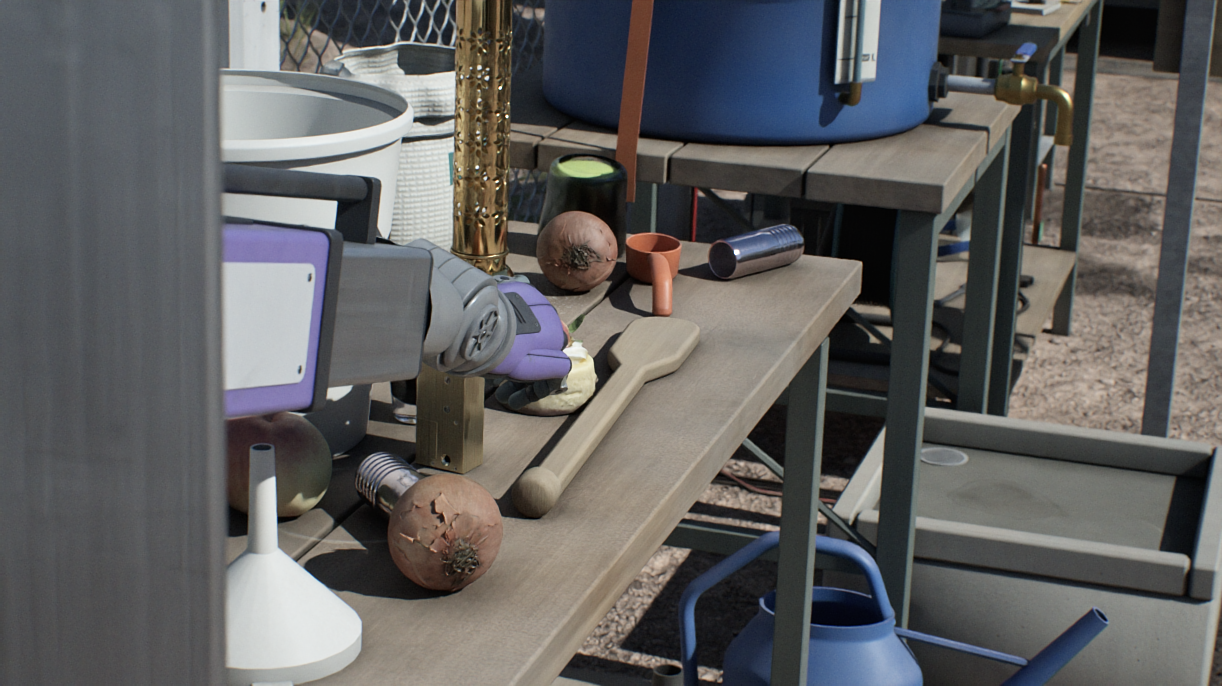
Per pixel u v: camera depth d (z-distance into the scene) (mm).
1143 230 5434
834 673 2640
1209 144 6385
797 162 2787
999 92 2974
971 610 2935
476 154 2082
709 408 1906
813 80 2842
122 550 644
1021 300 4201
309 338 1200
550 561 1586
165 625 654
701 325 2129
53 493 633
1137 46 7842
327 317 1213
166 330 630
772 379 2013
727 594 3316
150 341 629
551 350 1618
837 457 3878
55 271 616
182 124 615
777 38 2818
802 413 2342
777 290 2250
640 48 2798
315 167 1653
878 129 2908
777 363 2031
